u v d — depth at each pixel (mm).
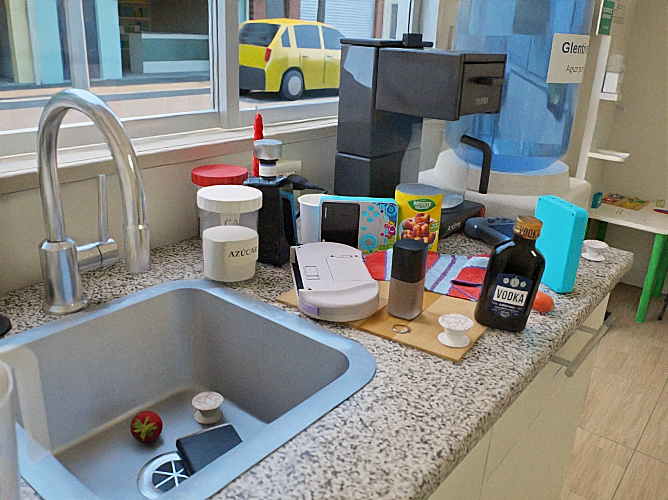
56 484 439
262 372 734
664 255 2970
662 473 1782
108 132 543
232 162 1018
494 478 733
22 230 756
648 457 1851
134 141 943
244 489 448
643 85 2913
